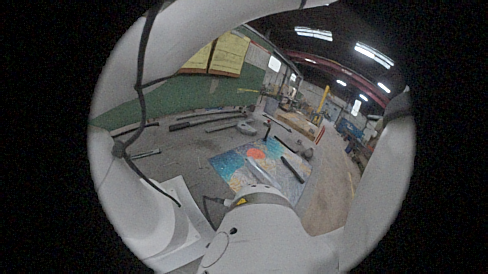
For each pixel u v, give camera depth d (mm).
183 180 182
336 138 5262
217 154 306
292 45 6573
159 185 90
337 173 1833
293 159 391
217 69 427
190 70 326
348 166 2343
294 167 349
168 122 357
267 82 9317
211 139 359
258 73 679
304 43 5163
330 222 728
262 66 655
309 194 249
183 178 194
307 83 13797
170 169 194
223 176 245
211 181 221
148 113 276
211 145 332
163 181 157
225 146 350
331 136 5037
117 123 128
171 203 80
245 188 127
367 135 6710
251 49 486
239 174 266
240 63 495
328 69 5866
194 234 90
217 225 132
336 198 1135
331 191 1290
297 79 13729
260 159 342
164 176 169
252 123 581
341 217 757
